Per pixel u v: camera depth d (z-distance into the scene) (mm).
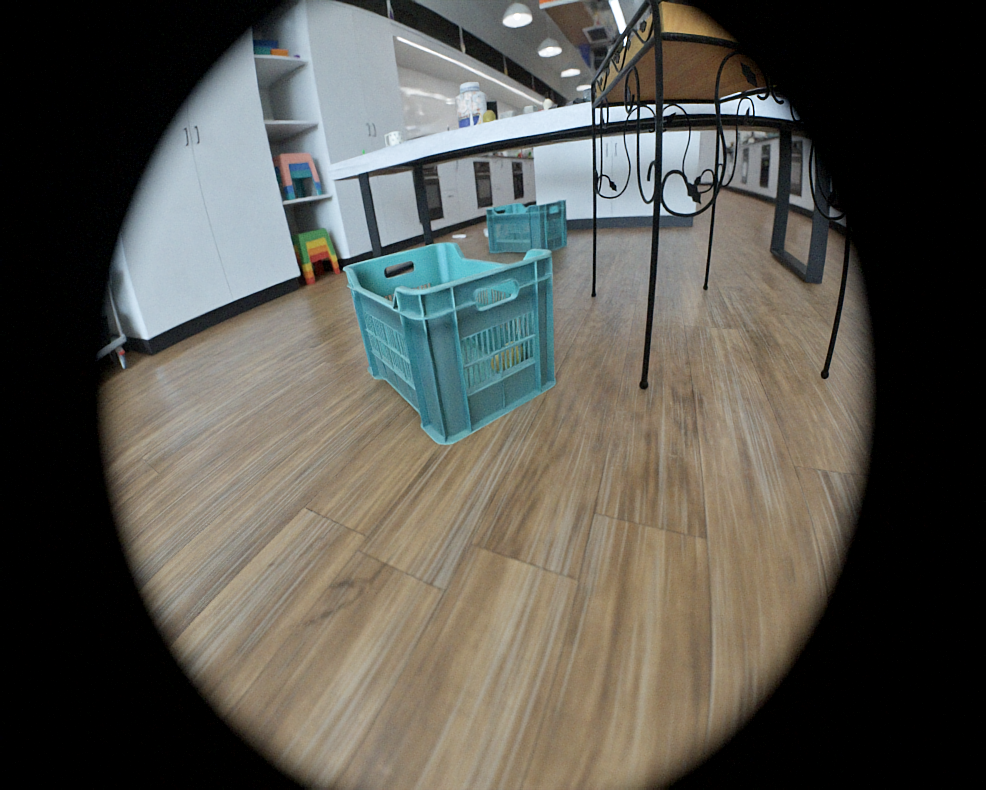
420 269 1237
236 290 2278
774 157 4423
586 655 405
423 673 410
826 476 555
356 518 643
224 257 2171
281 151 3030
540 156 3425
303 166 2710
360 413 969
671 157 2932
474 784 307
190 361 1621
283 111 2832
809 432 660
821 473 564
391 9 3170
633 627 423
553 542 551
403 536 597
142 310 1736
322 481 743
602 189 3308
